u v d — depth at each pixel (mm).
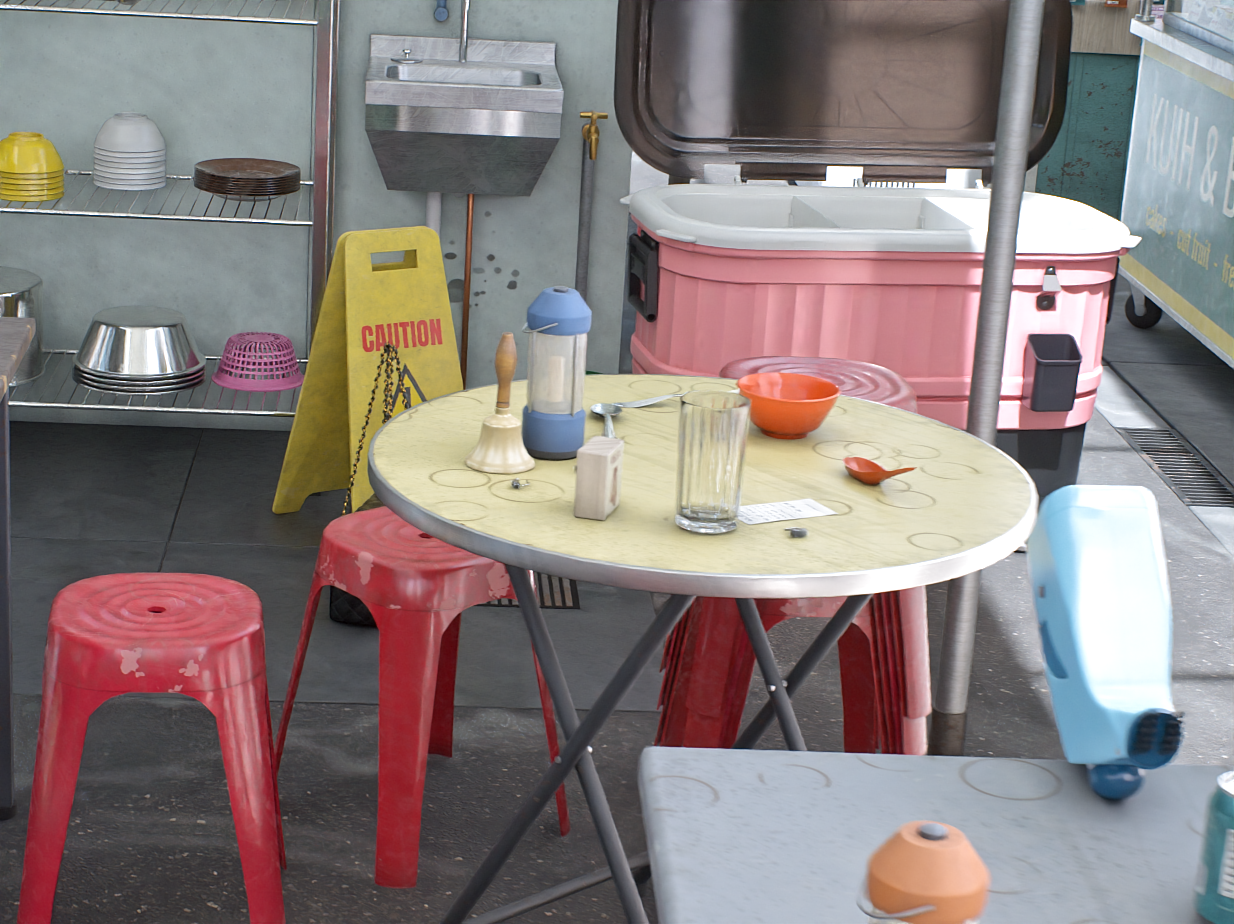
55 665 3090
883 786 2081
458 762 3858
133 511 4913
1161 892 1921
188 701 4024
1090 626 2061
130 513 4900
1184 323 6355
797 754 2135
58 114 5263
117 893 3375
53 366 5427
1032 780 2111
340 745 3893
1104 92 8007
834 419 3163
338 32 5200
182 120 5285
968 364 4791
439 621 3404
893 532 2736
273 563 4671
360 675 4167
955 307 4746
